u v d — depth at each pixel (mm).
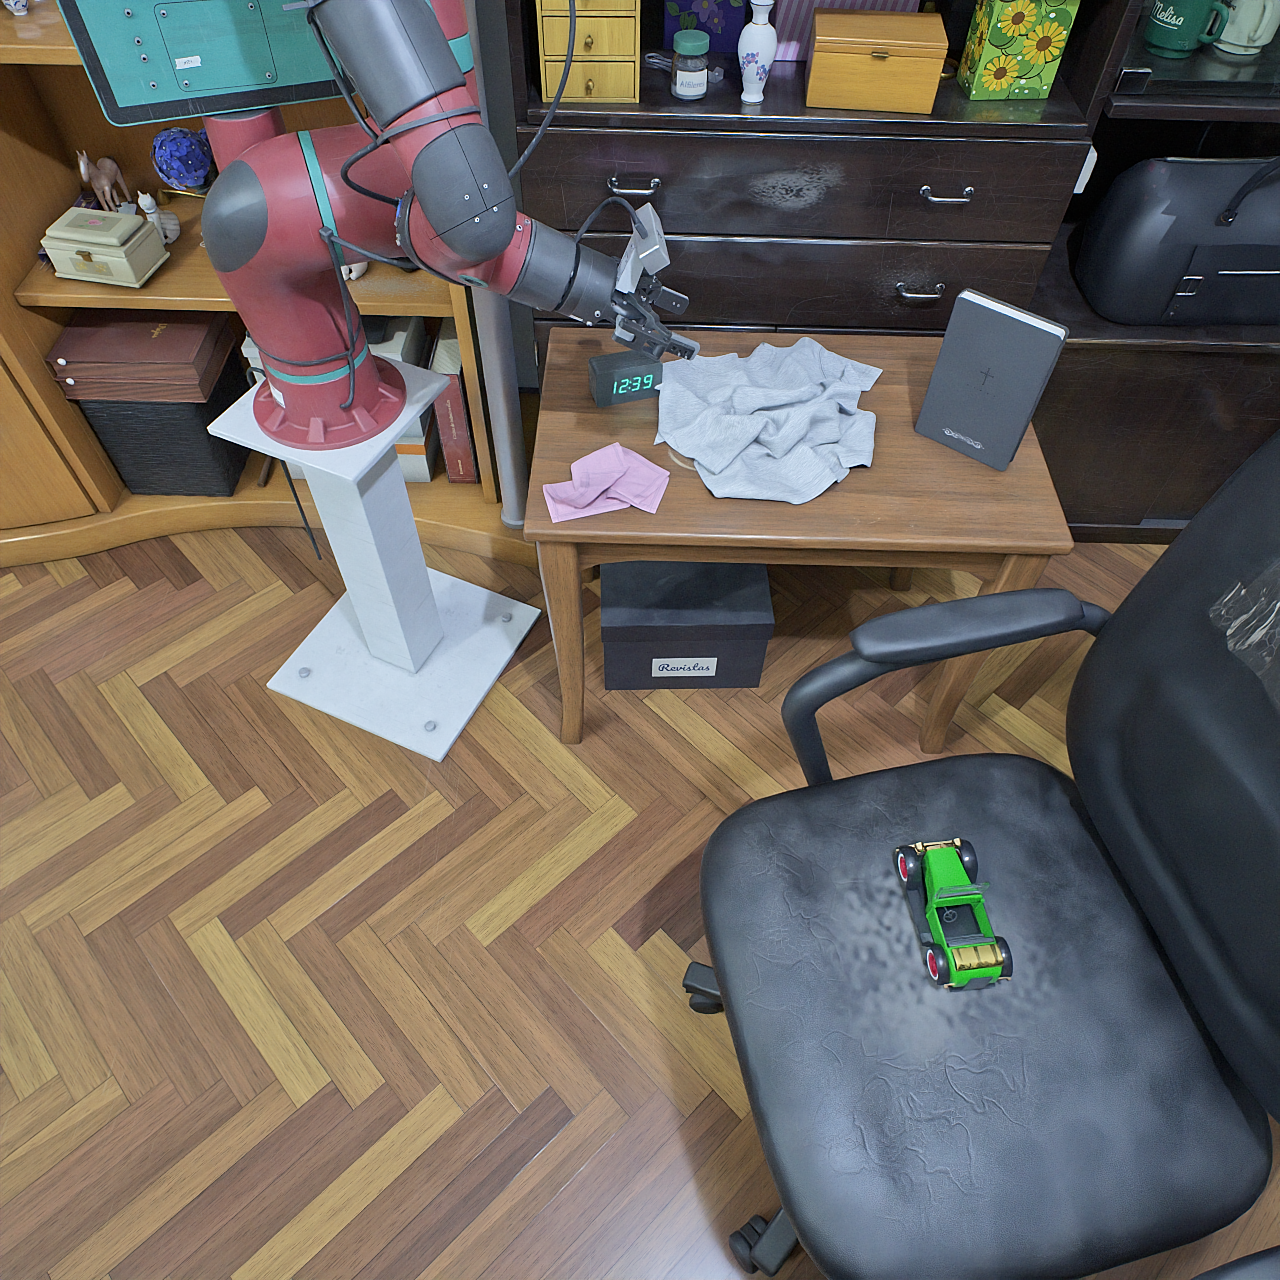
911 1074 889
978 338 1173
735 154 1322
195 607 1828
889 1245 807
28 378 1612
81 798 1575
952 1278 800
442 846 1533
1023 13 1234
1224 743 818
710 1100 1309
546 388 1372
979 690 1740
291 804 1575
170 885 1485
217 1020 1363
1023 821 1045
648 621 1570
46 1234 1201
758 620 1575
